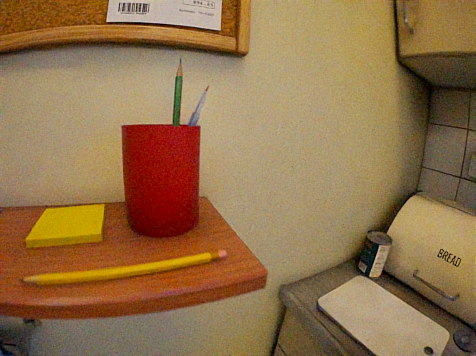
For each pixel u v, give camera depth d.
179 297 0.133
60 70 0.204
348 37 0.354
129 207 0.195
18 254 0.129
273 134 0.338
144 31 0.219
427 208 0.433
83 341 0.292
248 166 0.335
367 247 0.443
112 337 0.313
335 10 0.328
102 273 0.128
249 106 0.312
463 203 0.455
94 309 0.111
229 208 0.340
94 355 0.306
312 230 0.429
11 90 0.180
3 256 0.120
